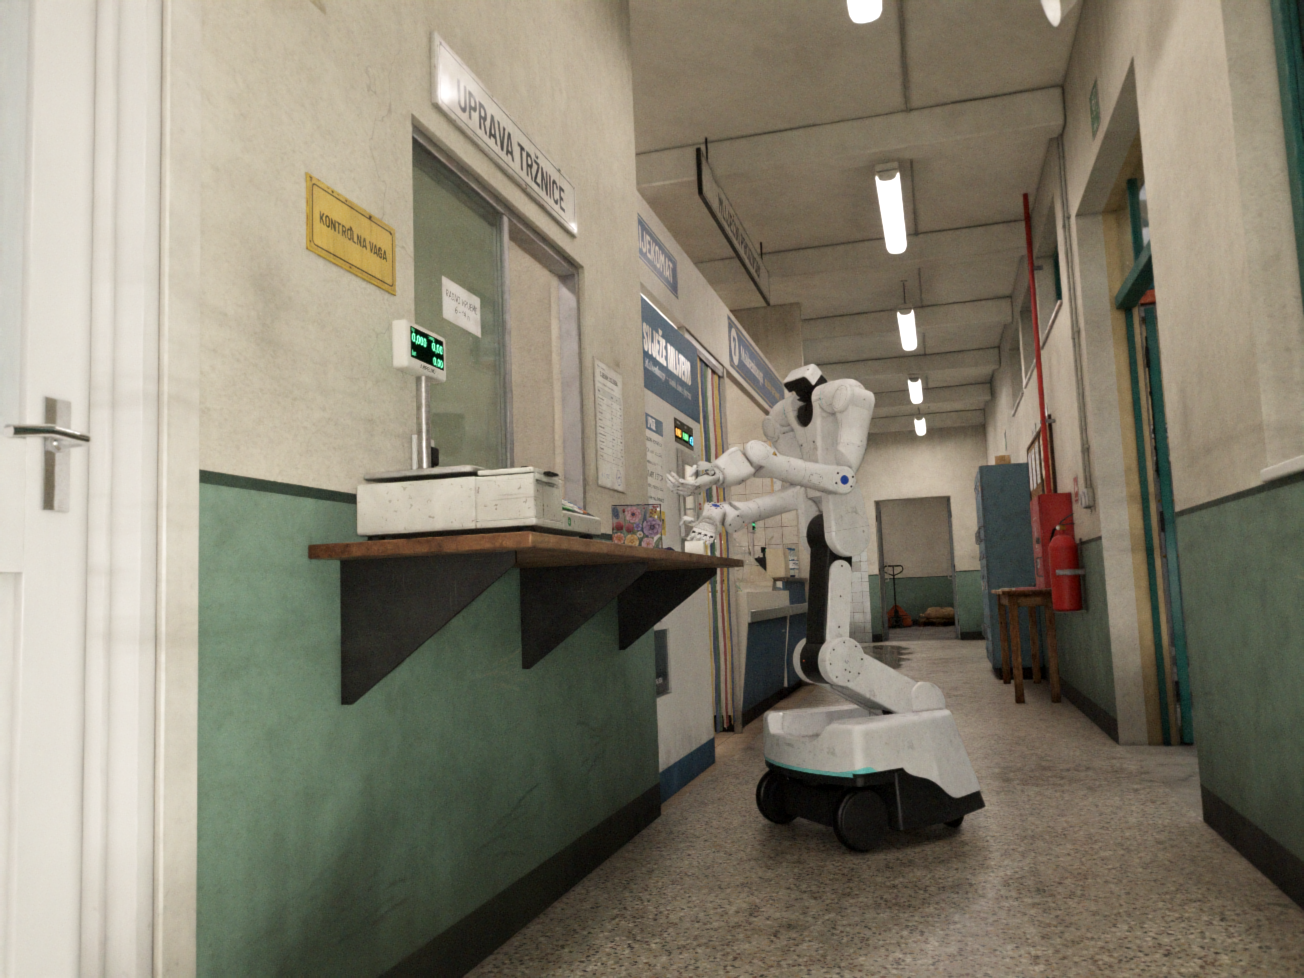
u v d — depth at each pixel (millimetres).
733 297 8569
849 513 3312
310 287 1774
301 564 1695
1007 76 5021
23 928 1238
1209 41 2620
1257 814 2657
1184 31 2846
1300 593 2227
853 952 2195
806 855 3018
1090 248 5008
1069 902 2477
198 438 1458
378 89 2048
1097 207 4933
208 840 1443
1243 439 2562
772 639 6751
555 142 3046
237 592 1537
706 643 4755
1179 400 3189
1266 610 2469
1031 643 7905
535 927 2451
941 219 6943
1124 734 4777
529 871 2509
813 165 5503
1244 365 2513
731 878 2805
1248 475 2541
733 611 5781
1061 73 5013
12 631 1266
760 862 2960
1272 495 2367
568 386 3178
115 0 1442
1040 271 6886
